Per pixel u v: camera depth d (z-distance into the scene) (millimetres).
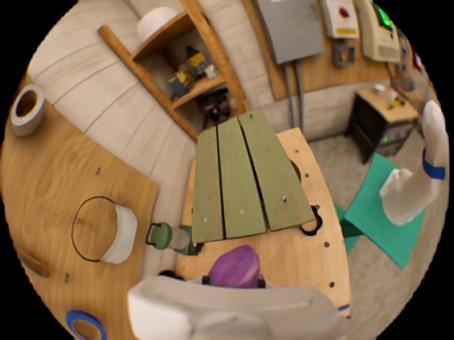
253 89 947
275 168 242
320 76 753
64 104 177
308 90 877
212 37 340
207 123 1003
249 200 233
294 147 489
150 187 426
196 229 248
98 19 170
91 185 240
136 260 294
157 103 564
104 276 191
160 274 335
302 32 454
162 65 632
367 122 774
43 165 123
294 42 520
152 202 418
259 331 51
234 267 159
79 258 155
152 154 491
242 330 53
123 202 319
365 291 430
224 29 570
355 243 706
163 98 551
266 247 351
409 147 641
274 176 235
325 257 259
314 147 1353
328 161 1190
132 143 409
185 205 590
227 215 236
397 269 318
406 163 636
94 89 267
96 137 283
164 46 548
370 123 736
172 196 547
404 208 156
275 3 335
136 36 421
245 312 61
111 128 334
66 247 136
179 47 657
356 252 664
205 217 255
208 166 332
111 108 335
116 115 354
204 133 432
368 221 263
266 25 465
